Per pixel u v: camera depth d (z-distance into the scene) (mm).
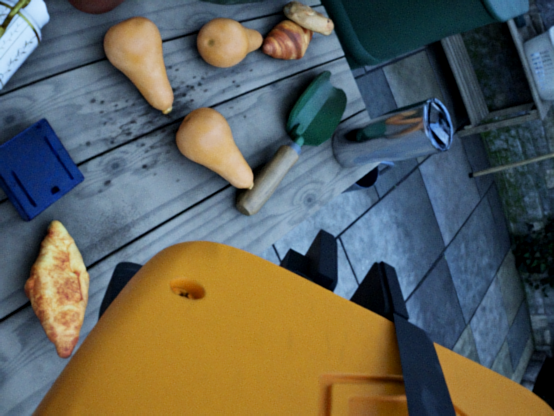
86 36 501
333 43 810
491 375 89
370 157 724
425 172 2645
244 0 659
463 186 2977
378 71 2461
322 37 791
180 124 577
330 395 60
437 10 794
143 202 530
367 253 2179
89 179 488
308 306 80
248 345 63
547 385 3251
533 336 3709
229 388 53
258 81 675
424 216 2576
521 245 3406
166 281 69
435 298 2558
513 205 3391
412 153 669
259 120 667
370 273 163
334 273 135
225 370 56
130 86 535
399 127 658
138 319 58
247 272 82
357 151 730
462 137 3078
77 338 408
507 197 3403
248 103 657
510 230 3489
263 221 646
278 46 671
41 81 461
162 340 56
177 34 589
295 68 733
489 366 3007
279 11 727
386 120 680
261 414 51
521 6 884
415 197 2533
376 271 157
